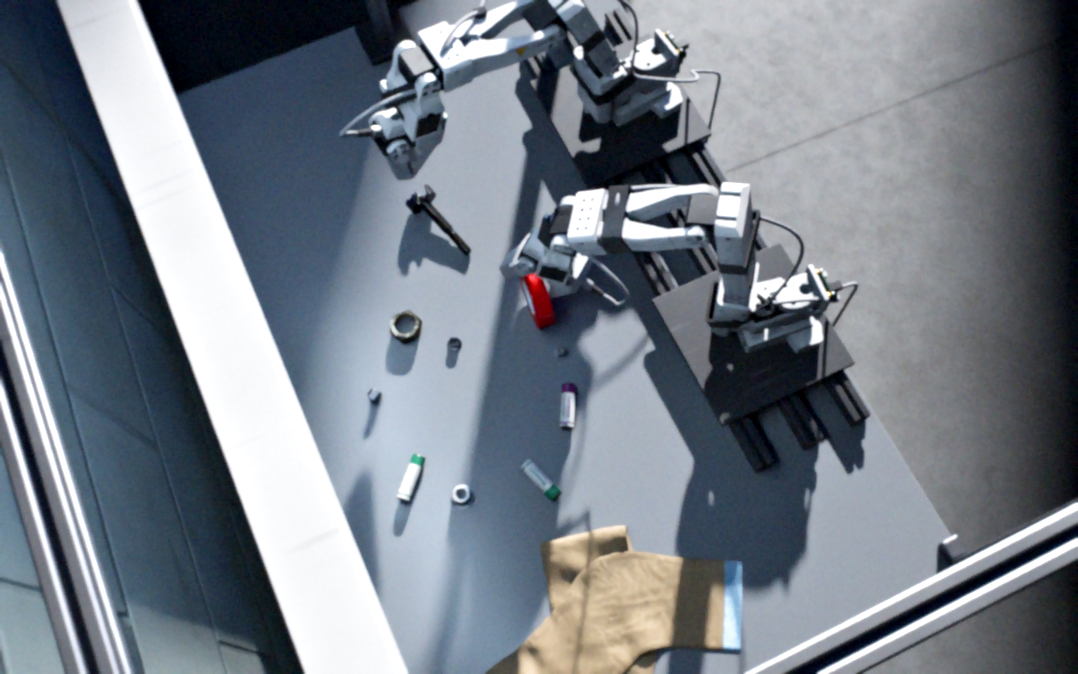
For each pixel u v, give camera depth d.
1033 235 1.998
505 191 1.214
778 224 0.960
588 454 1.096
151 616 0.822
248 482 0.435
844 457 1.088
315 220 1.205
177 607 0.893
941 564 1.046
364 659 0.408
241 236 1.200
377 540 1.067
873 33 2.178
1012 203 2.025
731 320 1.044
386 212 1.207
